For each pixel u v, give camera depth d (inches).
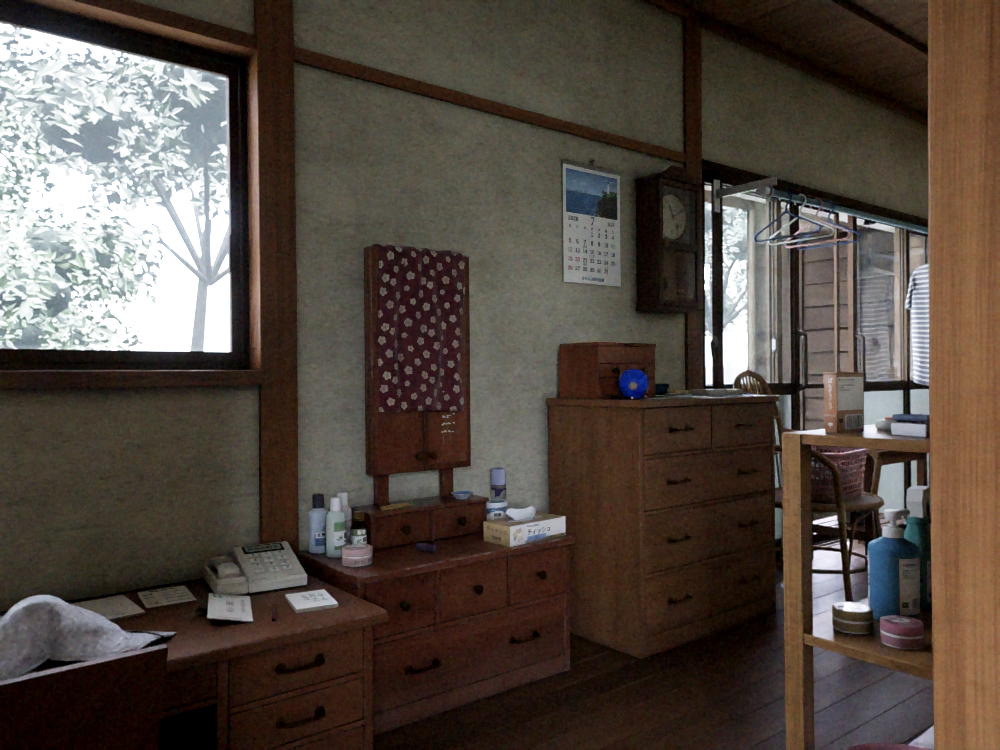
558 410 114.73
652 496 104.06
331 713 69.98
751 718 84.98
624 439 104.55
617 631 105.82
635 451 103.04
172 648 62.93
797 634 55.31
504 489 107.30
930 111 32.26
